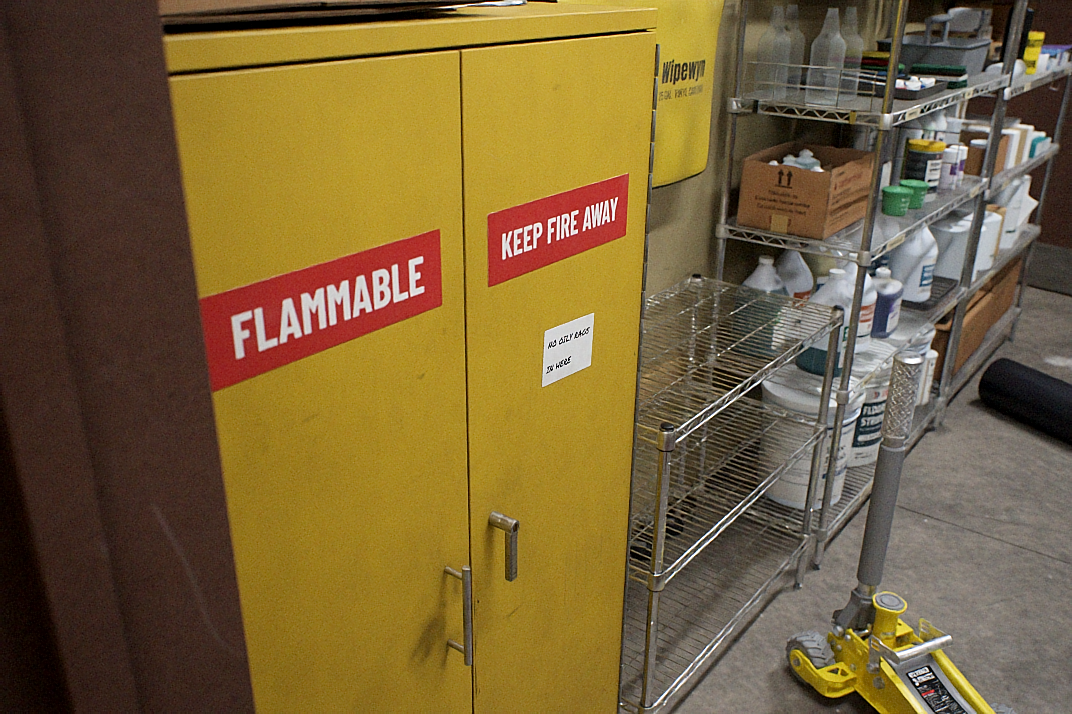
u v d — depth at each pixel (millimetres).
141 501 694
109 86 599
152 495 701
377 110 1037
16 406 586
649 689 2075
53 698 677
